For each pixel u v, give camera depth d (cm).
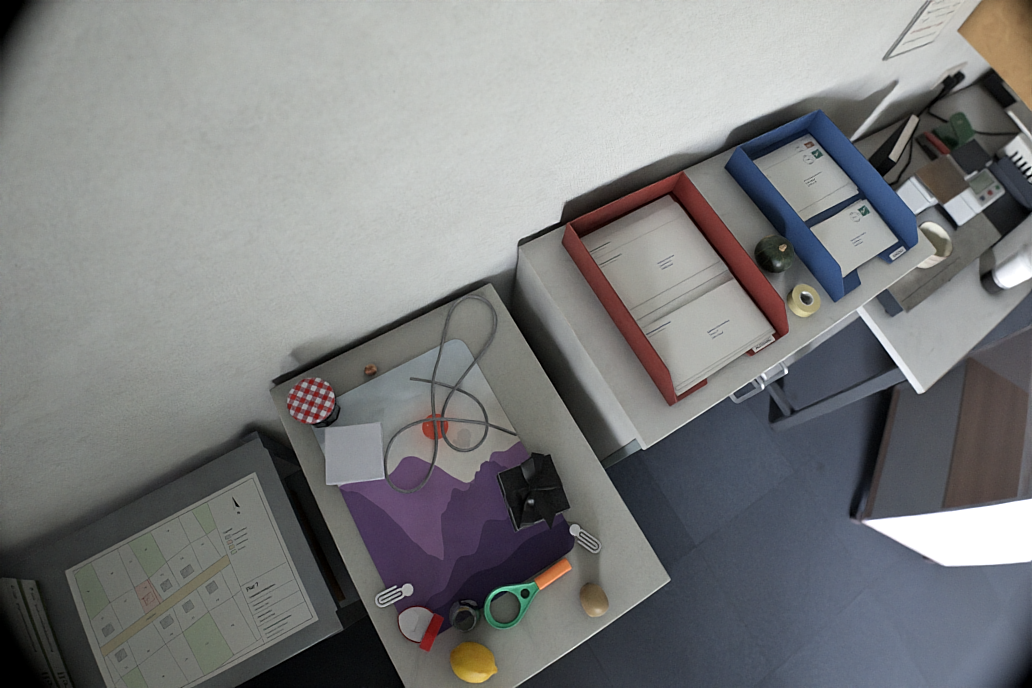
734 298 92.5
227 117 43.3
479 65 54.3
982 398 164.0
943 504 149.5
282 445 110.3
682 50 70.8
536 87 62.1
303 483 130.9
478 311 96.8
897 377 136.9
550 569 80.4
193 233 52.1
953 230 140.7
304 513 127.5
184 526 92.0
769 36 79.1
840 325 201.6
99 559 87.7
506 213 83.9
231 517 93.7
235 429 97.5
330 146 52.8
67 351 54.7
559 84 63.8
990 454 156.6
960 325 136.0
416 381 90.5
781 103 104.3
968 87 178.3
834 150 107.9
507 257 98.0
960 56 143.0
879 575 183.8
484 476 85.7
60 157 36.8
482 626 77.6
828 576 182.2
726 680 166.4
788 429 202.2
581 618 79.3
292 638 87.3
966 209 135.7
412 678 73.8
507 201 81.0
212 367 75.3
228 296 63.9
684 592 176.2
